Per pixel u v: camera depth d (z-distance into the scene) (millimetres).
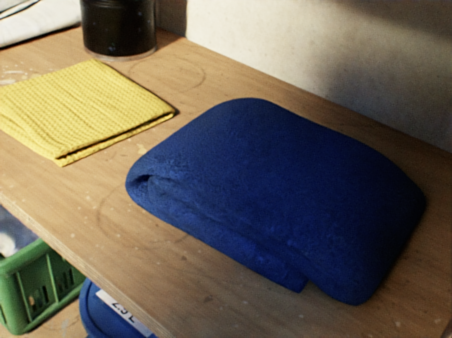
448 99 533
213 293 371
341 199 392
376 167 434
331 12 576
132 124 519
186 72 648
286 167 420
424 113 557
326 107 604
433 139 564
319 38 601
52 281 763
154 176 420
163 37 730
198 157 408
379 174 429
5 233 855
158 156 416
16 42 679
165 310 356
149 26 655
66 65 637
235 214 377
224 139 430
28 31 674
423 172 513
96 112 535
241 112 470
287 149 440
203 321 351
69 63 642
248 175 404
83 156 485
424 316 369
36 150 478
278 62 657
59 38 699
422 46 526
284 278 377
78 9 731
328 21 584
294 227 364
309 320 359
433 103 546
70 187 452
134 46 652
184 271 385
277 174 412
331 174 415
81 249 395
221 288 375
